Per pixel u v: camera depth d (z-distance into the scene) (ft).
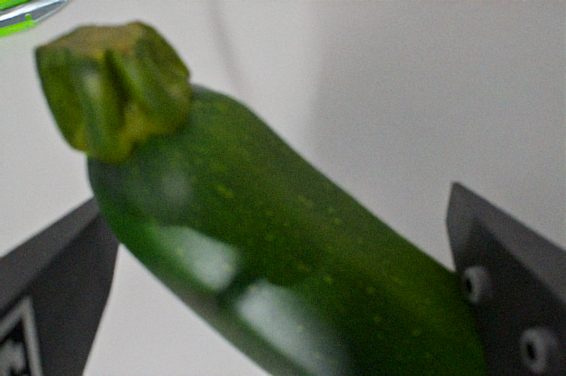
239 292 0.329
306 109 0.861
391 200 0.853
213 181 0.309
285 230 0.326
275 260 0.326
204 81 0.867
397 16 0.862
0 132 0.873
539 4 0.856
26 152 0.870
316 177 0.359
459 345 0.361
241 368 0.851
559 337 0.284
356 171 0.856
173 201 0.307
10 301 0.278
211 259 0.319
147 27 0.327
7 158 0.871
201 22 0.870
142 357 0.855
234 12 0.869
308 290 0.333
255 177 0.319
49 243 0.329
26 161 0.870
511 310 0.328
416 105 0.856
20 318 0.286
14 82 0.875
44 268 0.306
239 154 0.317
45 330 0.312
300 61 0.863
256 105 0.863
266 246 0.323
